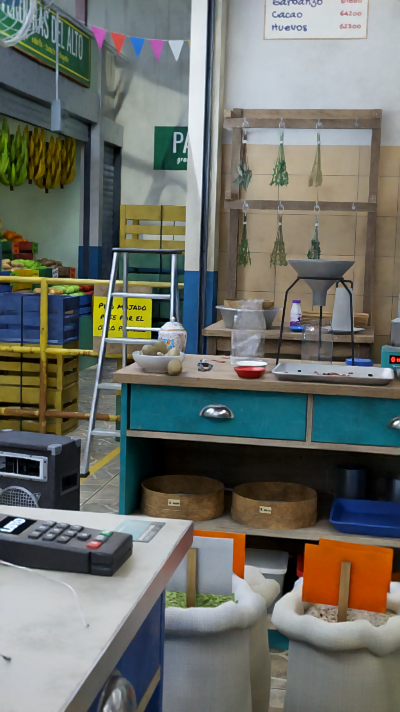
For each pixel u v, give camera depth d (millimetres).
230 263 5098
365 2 4899
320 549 1537
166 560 1124
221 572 1573
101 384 5260
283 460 3517
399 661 1535
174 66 11476
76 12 10257
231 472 3557
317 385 2908
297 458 3507
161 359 3009
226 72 5064
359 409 2922
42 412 6118
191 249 5047
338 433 2941
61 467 3728
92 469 5393
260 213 5112
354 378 2914
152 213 5948
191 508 3094
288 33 4982
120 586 1035
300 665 1537
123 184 11740
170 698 1543
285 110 4977
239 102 5069
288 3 4967
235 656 1554
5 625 924
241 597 1607
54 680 814
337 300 4603
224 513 3204
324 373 3058
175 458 3590
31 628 919
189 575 1577
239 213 5131
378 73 4929
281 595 3133
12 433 3900
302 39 4974
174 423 3031
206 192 4996
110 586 1034
